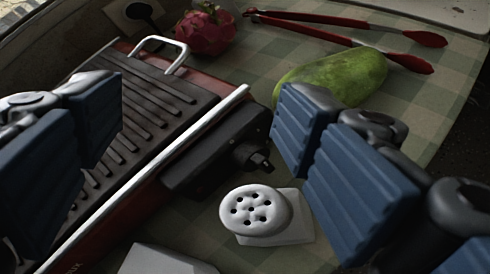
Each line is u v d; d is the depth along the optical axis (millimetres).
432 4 361
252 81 352
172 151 228
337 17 345
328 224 51
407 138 259
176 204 289
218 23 318
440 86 277
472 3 342
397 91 289
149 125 246
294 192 201
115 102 75
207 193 251
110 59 325
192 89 256
